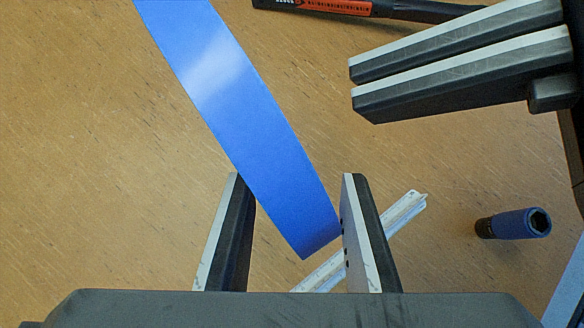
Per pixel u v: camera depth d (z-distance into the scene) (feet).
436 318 0.205
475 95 0.326
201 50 0.283
